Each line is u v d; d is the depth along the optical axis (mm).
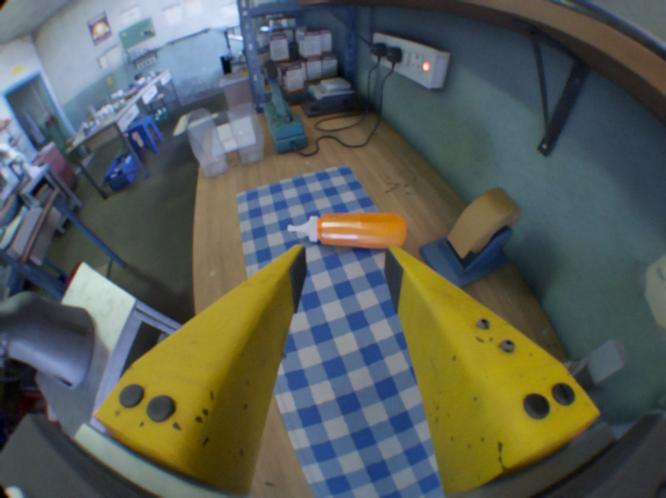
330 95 674
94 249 1384
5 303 140
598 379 160
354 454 234
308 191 504
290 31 994
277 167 559
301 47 770
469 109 387
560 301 301
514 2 78
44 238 608
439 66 376
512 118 302
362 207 476
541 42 174
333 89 670
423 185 519
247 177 541
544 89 160
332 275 390
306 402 277
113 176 1781
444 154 520
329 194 498
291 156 585
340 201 486
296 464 225
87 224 1566
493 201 269
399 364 306
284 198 493
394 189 509
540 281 344
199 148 2110
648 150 96
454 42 328
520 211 265
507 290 366
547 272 325
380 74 629
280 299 65
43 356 197
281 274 70
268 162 573
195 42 2379
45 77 1070
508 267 393
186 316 1124
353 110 753
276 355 58
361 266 399
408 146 616
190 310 1145
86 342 323
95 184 1569
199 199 503
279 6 474
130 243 1415
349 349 321
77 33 1015
